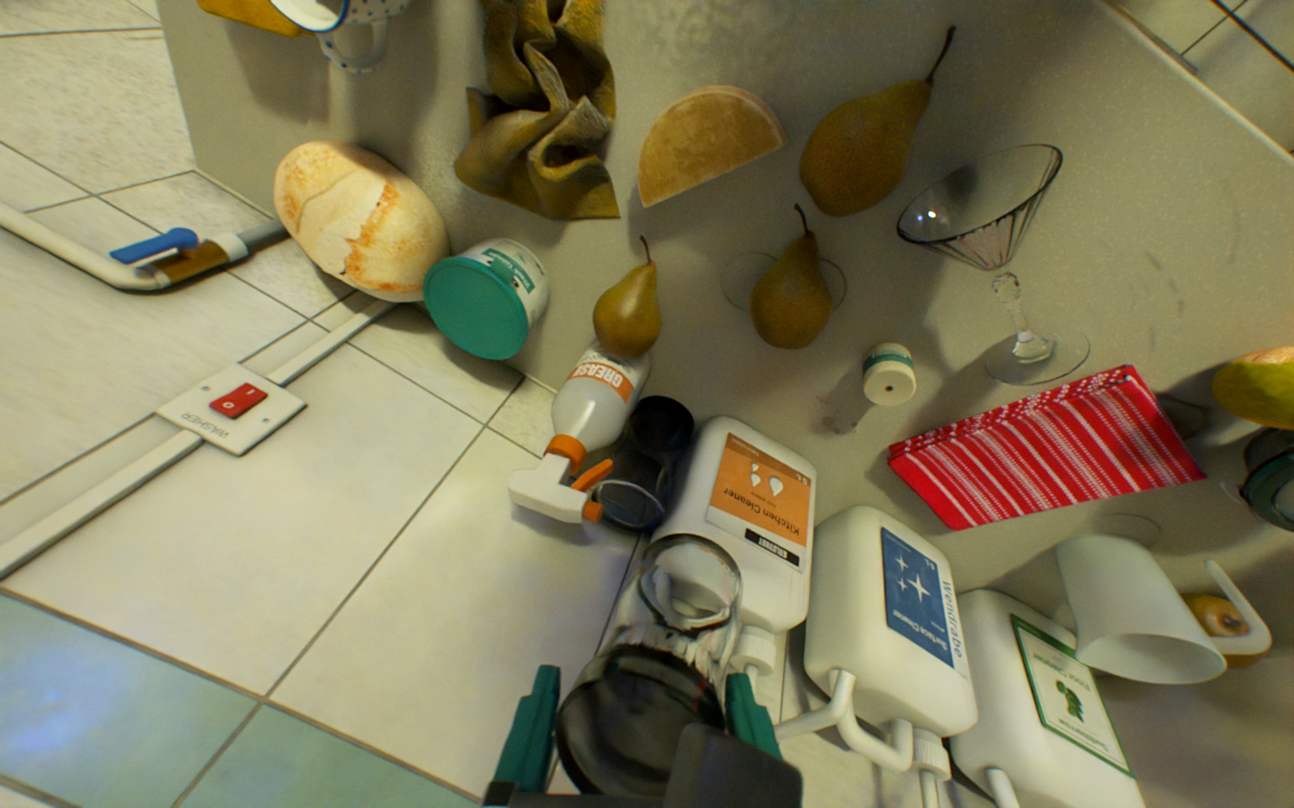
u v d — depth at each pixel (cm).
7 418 42.3
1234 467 48.9
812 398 58.4
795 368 56.4
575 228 53.2
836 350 53.3
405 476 54.4
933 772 53.2
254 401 50.0
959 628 60.2
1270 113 94.6
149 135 64.5
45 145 57.5
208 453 47.1
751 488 56.9
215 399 49.0
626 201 49.5
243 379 51.2
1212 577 58.1
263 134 57.6
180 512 43.6
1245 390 39.9
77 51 66.9
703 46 39.3
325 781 38.4
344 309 62.9
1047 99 35.5
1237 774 61.7
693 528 50.9
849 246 45.9
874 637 53.2
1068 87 34.8
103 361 47.6
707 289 53.2
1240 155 34.8
